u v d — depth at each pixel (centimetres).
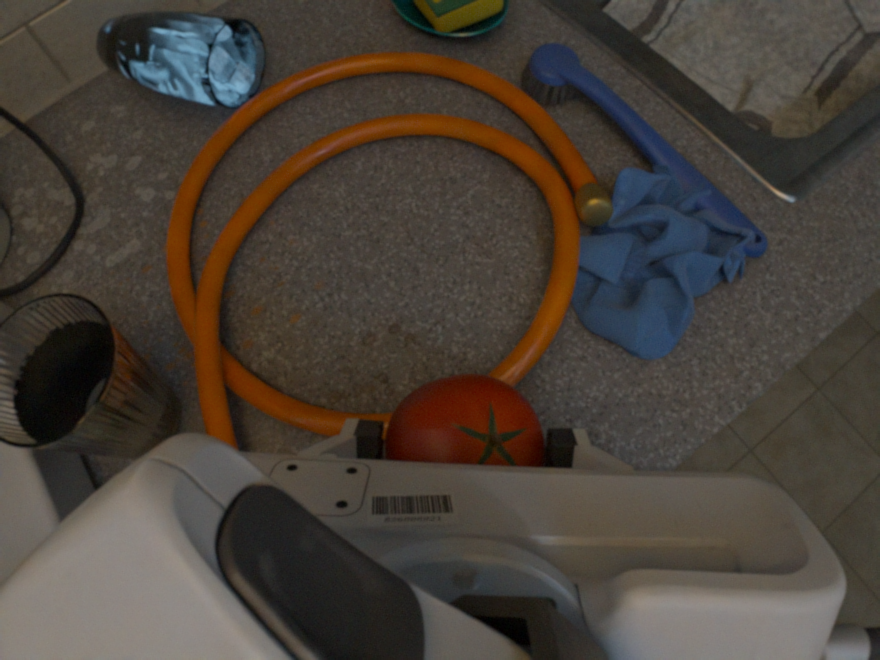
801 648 12.6
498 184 47.9
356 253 46.4
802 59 66.5
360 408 41.8
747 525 16.2
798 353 40.9
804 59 66.3
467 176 48.4
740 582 12.7
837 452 124.7
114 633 6.3
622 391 40.9
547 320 39.4
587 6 54.7
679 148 48.1
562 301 39.6
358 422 23.8
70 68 54.7
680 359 41.4
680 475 18.8
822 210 45.1
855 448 124.7
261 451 41.1
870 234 44.1
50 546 6.8
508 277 44.7
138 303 46.2
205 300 42.2
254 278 46.2
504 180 48.0
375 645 7.1
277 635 6.2
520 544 15.9
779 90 67.9
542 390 41.3
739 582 12.7
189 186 48.0
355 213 47.8
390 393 42.0
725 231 41.4
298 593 6.9
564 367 41.8
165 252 47.8
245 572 6.4
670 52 70.7
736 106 68.2
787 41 66.6
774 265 43.6
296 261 46.5
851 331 134.8
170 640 6.1
